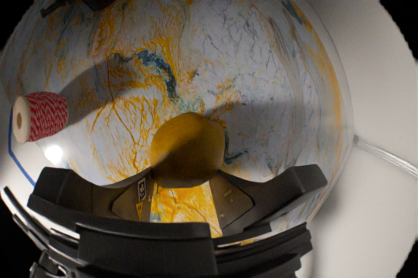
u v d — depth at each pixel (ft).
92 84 0.303
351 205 0.881
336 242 0.796
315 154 0.751
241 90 0.463
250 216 0.197
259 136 0.549
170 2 0.267
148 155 0.445
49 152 0.291
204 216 0.610
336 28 0.359
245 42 0.399
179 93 0.409
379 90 0.347
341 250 0.662
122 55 0.306
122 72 0.329
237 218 0.242
